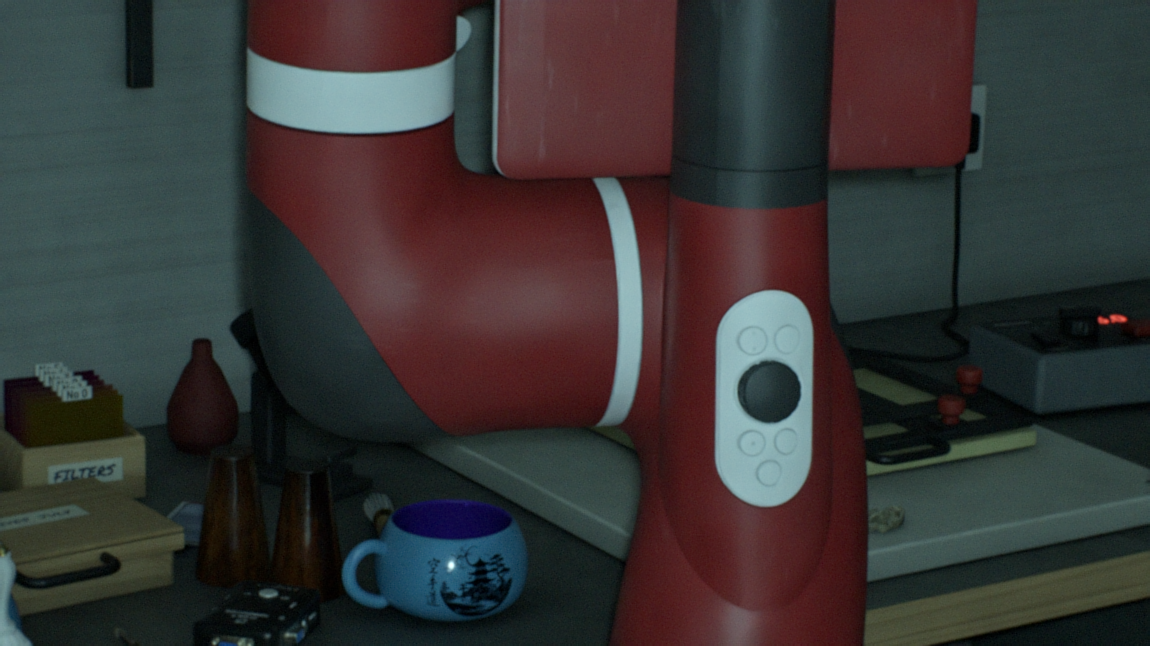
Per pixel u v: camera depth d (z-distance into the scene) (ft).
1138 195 10.297
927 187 9.786
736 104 4.924
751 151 4.940
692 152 4.988
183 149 8.321
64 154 8.134
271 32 4.961
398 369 5.080
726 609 5.088
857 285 9.723
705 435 5.058
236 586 6.970
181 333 8.449
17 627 6.558
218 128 8.364
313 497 7.079
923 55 5.159
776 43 4.897
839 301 9.698
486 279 5.088
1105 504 7.724
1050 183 10.069
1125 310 9.954
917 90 5.173
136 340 8.379
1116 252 10.303
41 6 8.001
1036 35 9.887
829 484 5.142
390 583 6.995
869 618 7.176
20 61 8.005
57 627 6.927
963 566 7.485
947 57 5.174
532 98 5.007
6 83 7.998
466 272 5.079
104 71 8.141
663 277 5.155
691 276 5.030
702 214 4.993
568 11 4.980
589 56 5.008
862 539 5.248
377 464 8.160
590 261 5.132
